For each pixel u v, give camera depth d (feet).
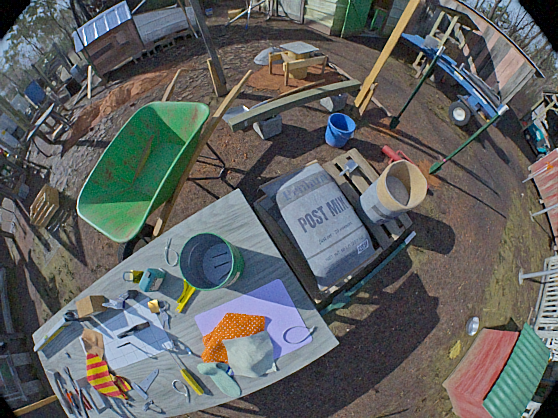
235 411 2.895
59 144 5.785
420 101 6.355
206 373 1.267
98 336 1.313
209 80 6.296
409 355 3.277
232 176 4.770
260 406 2.971
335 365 3.331
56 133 5.749
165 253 1.668
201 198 4.571
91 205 2.434
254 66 6.608
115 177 3.001
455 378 2.466
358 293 3.874
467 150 5.549
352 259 3.054
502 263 3.870
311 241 2.995
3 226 4.047
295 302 1.563
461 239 4.234
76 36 3.372
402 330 3.517
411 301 3.745
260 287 1.596
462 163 5.247
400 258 4.106
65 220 4.295
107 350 1.275
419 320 3.565
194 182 4.717
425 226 4.379
